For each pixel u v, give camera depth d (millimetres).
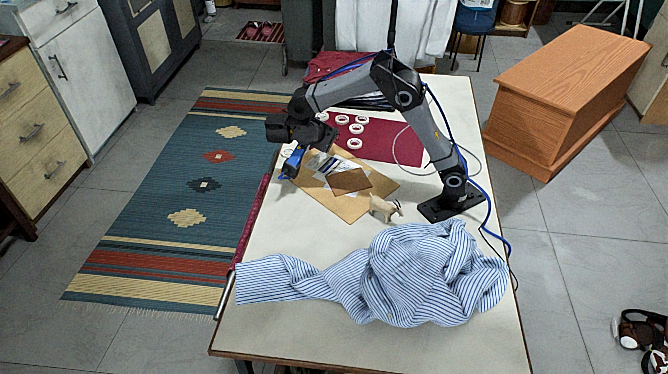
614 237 2033
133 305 1751
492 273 938
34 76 1925
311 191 1178
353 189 1179
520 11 3486
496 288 949
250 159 2424
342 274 928
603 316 1735
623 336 1625
